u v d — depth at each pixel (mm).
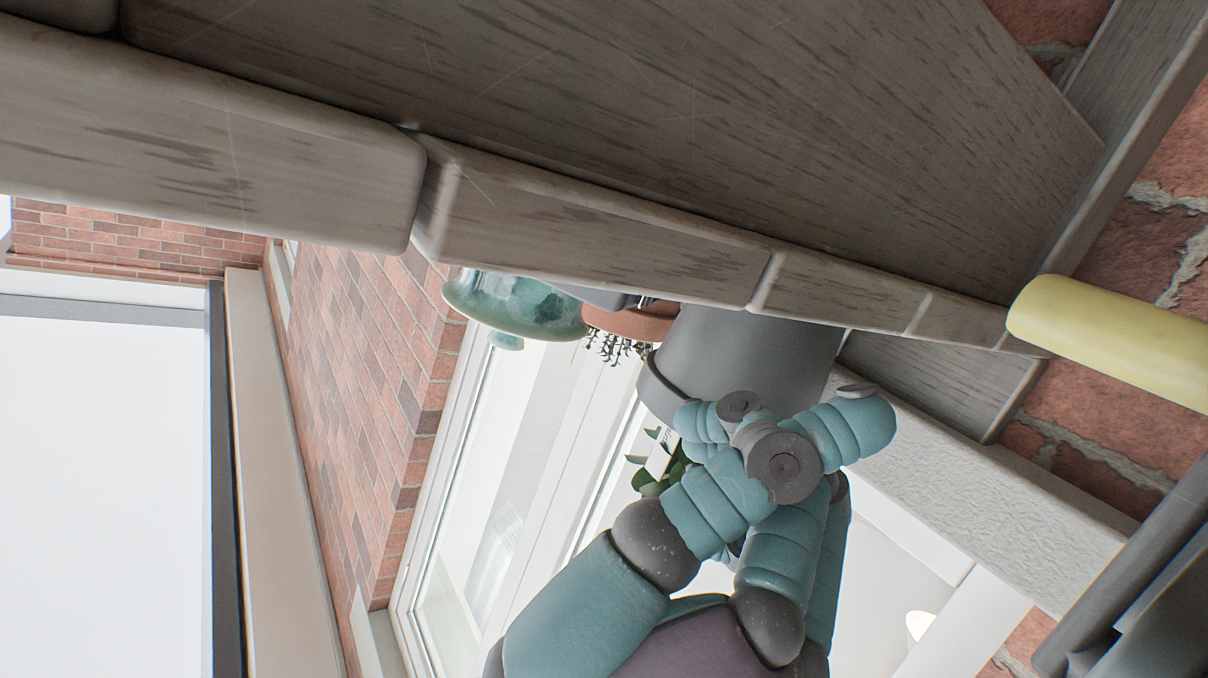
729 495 123
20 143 71
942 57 192
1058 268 321
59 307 3412
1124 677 155
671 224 134
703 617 118
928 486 365
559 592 126
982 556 338
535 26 119
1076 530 304
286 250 3445
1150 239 324
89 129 74
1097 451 337
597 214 122
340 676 1560
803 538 128
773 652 115
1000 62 211
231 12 93
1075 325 185
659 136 148
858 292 192
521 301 305
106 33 95
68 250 3401
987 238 275
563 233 119
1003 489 332
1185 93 296
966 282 286
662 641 117
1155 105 285
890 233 228
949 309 237
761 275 166
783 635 115
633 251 132
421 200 111
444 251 107
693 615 119
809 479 122
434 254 107
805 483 122
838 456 123
